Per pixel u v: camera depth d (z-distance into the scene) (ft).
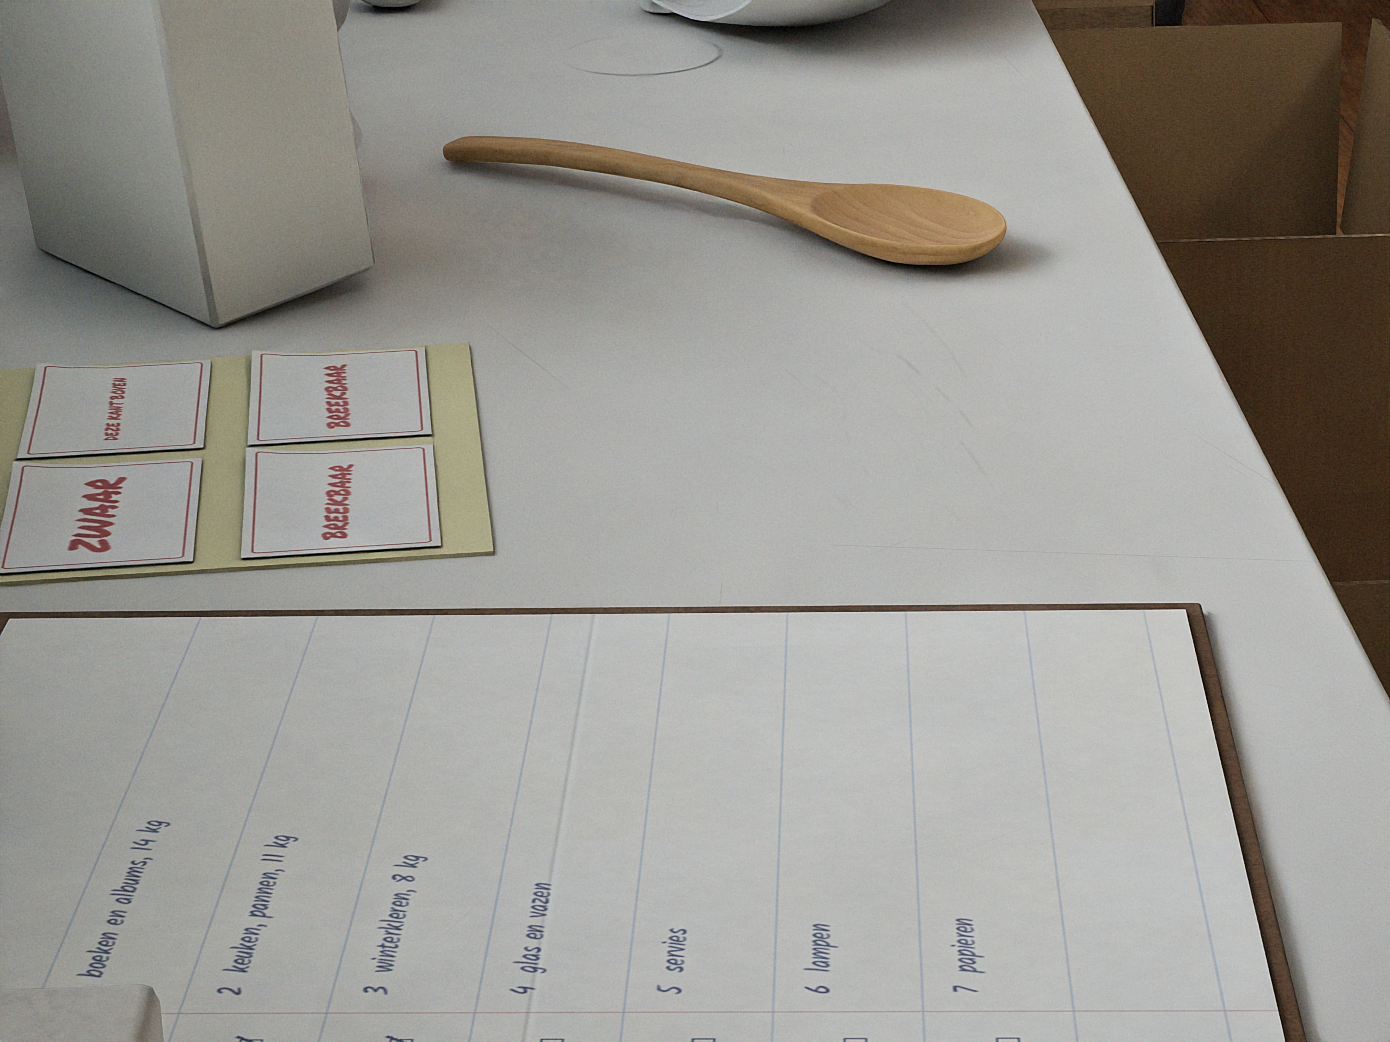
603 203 3.731
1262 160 8.006
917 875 2.261
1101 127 7.979
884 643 2.605
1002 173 3.799
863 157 3.871
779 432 3.068
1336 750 2.448
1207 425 3.057
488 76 4.242
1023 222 3.629
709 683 2.546
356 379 3.207
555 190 3.781
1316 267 6.434
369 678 2.570
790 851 2.296
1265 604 2.689
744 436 3.061
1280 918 2.223
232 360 3.273
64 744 2.477
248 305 3.380
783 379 3.196
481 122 4.047
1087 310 3.358
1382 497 6.627
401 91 4.186
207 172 3.306
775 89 4.151
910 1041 2.066
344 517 2.889
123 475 2.992
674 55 4.314
